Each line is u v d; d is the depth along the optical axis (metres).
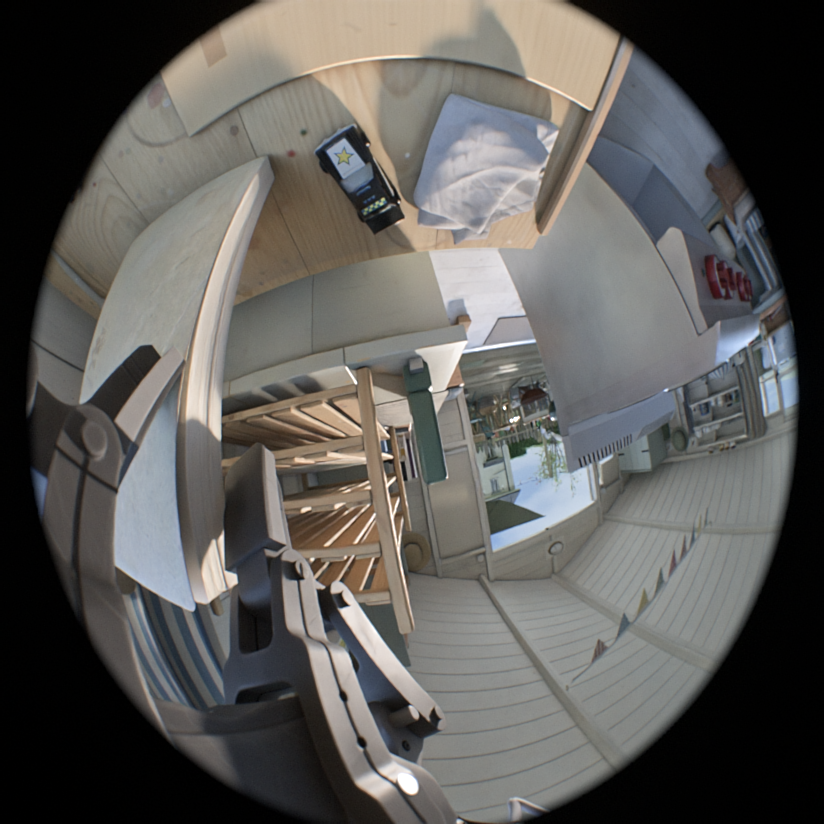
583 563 1.643
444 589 1.607
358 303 0.253
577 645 0.721
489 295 1.498
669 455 1.506
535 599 1.409
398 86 0.063
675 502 1.067
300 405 0.229
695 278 0.137
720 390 0.742
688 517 0.808
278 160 0.088
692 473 1.026
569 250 0.480
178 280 0.052
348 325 0.246
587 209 0.343
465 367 2.832
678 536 0.807
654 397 0.656
